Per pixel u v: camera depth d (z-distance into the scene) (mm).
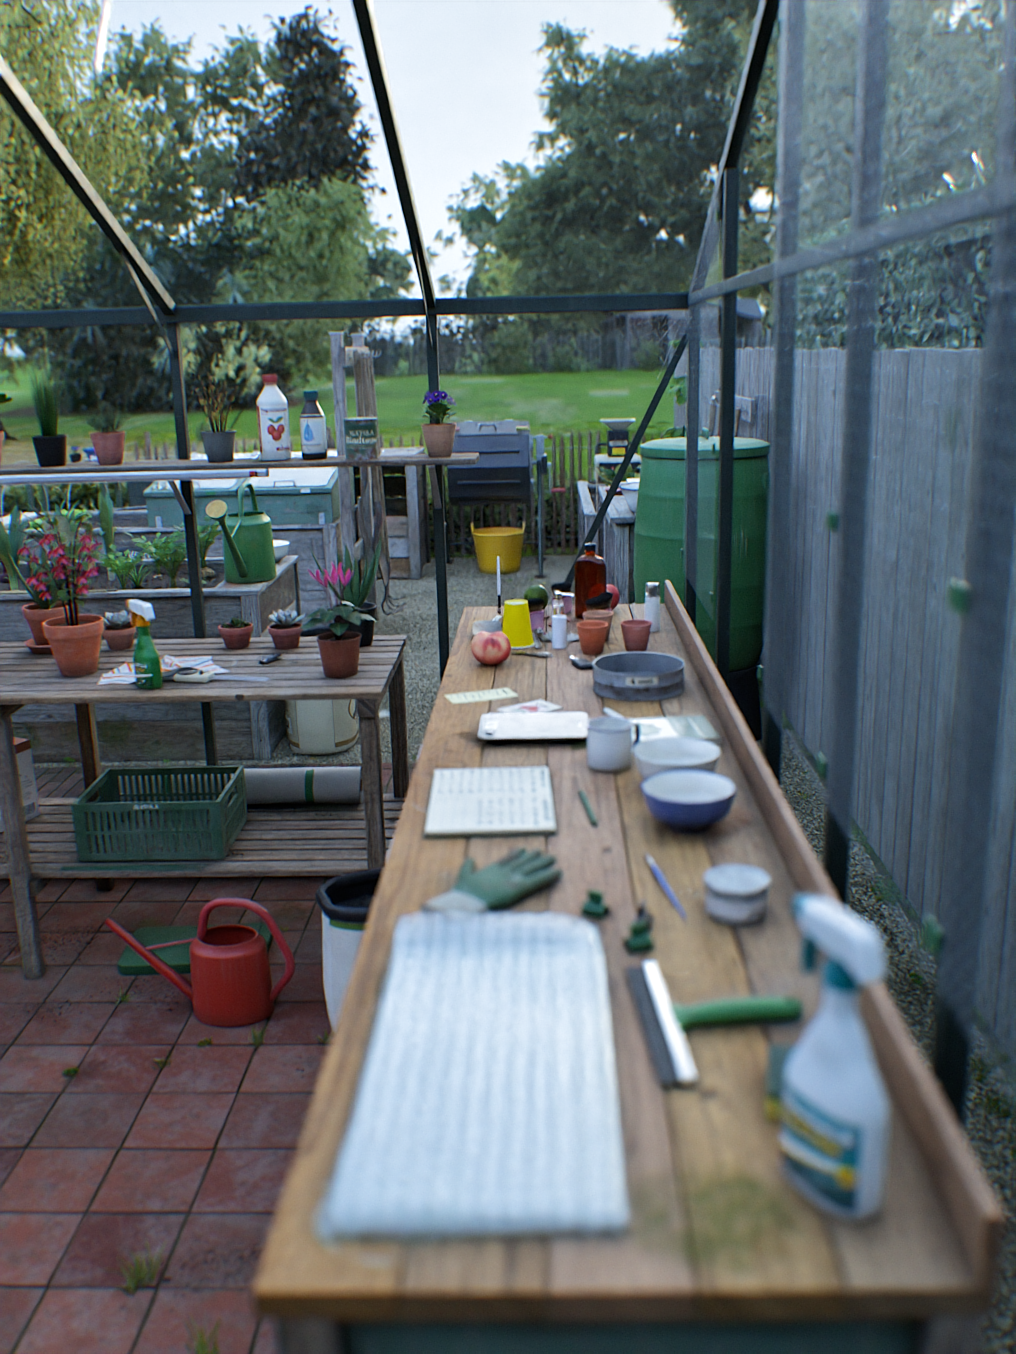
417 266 3258
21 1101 2798
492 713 2548
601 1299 1005
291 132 29130
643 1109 1245
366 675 3259
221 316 3532
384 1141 1204
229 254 30100
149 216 31762
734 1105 1247
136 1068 2922
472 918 1653
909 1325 1039
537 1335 1051
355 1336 1056
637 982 1477
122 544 6832
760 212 46958
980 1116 2655
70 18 15886
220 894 3861
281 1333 1076
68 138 15805
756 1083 1283
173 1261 2291
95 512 7553
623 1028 1394
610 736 2217
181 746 5123
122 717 5097
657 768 2083
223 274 28356
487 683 2846
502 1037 1382
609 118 46770
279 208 29068
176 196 33516
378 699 3180
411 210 2965
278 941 3087
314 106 29177
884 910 3636
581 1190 1126
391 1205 1112
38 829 3610
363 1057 1349
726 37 44025
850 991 1050
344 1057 1350
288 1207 1112
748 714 5168
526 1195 1121
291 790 3712
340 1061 1342
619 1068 1317
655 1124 1220
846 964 1049
